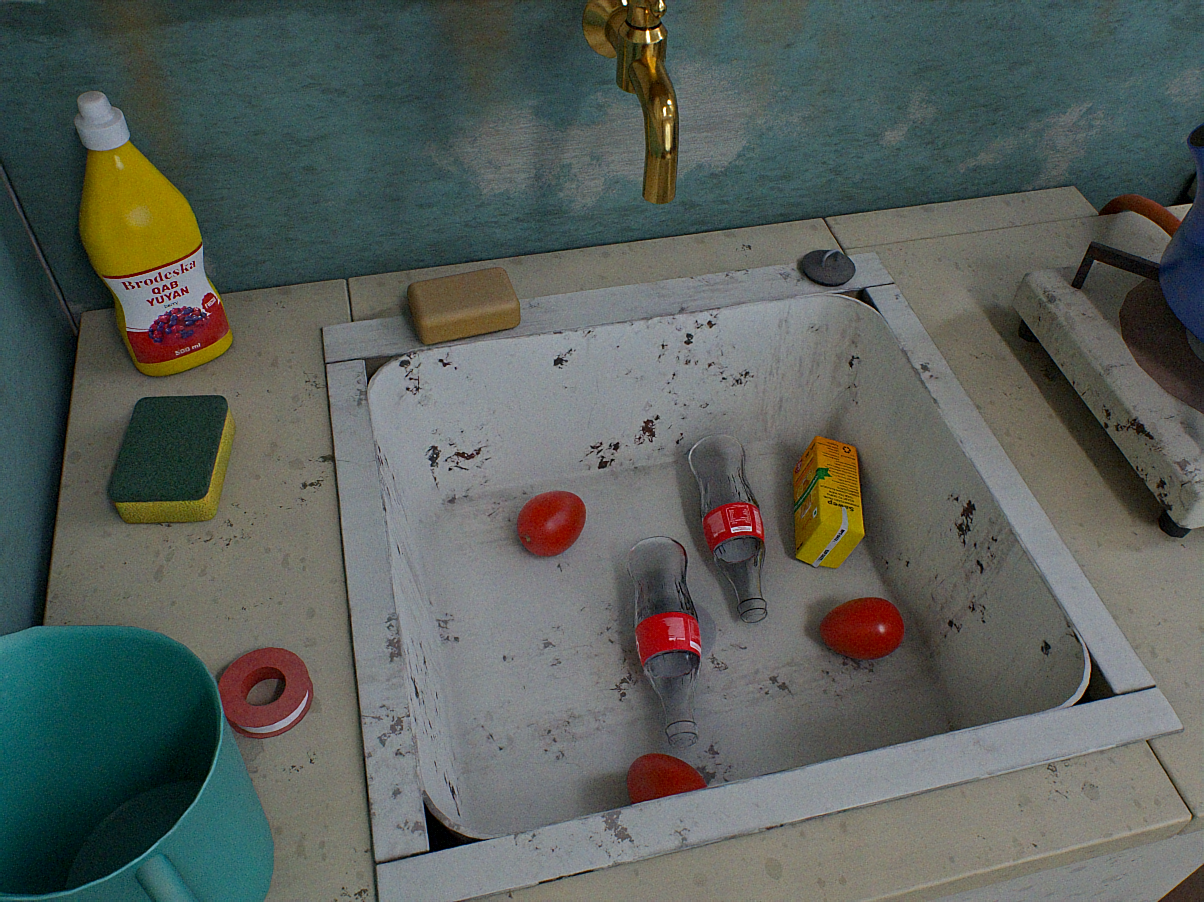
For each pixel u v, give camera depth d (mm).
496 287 863
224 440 765
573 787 788
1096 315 825
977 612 801
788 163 949
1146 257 877
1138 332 813
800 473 964
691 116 888
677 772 747
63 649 509
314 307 892
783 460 1010
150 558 718
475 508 959
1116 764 641
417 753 627
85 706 542
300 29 756
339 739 635
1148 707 662
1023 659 752
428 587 896
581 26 805
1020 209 1018
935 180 1006
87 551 720
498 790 785
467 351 867
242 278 899
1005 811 619
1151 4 917
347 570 710
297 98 793
